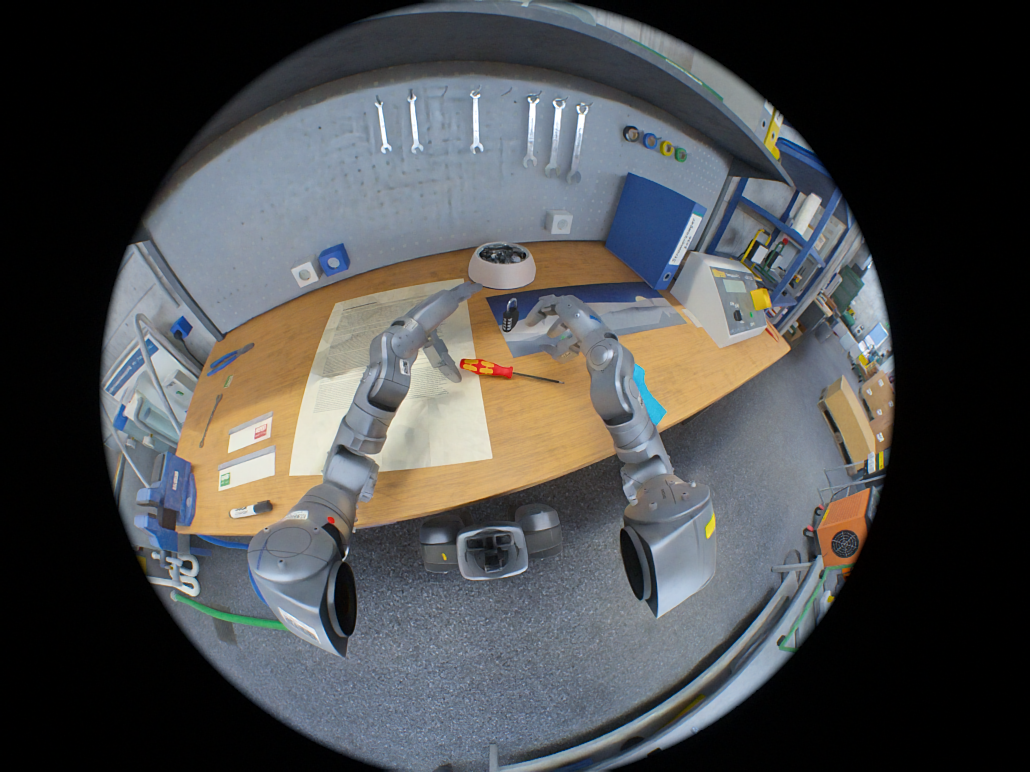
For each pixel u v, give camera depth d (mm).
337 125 269
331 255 520
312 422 394
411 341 293
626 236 666
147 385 351
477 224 648
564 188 593
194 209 199
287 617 70
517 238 727
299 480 333
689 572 92
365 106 256
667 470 261
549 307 376
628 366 281
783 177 246
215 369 452
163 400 329
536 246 757
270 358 486
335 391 433
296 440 372
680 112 276
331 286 647
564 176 556
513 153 471
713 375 475
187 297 347
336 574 105
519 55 186
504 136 422
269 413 394
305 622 70
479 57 198
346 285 642
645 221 565
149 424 537
